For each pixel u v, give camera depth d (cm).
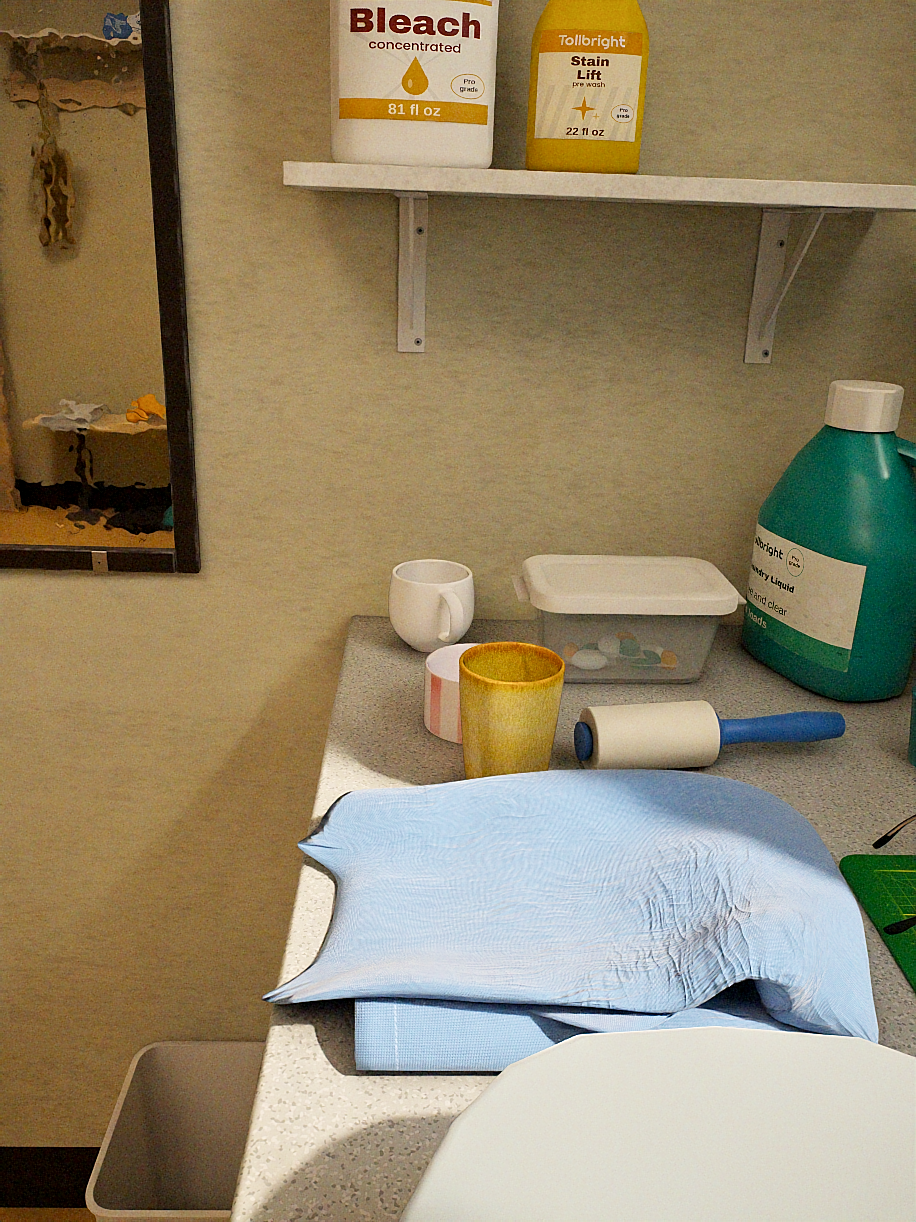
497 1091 41.4
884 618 97.3
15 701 121.3
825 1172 38.4
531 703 77.1
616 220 104.1
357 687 100.4
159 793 126.1
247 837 128.6
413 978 56.0
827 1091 42.0
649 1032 44.8
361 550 115.8
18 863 129.1
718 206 103.9
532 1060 43.0
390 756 88.2
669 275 106.2
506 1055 55.2
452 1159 38.4
